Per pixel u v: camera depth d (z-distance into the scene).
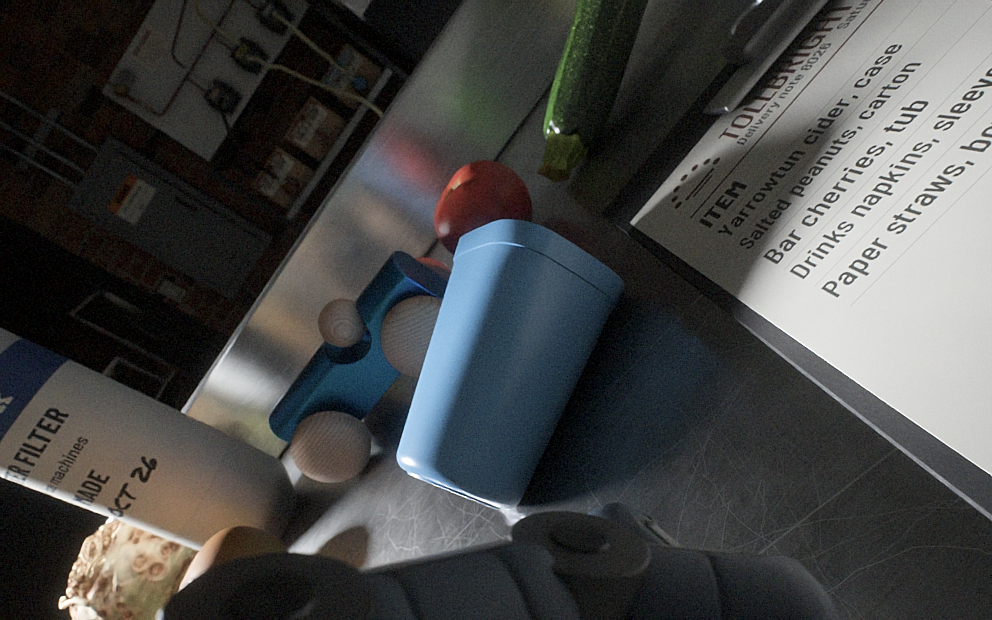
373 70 2.404
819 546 0.132
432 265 0.379
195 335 3.075
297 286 0.520
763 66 0.237
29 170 2.670
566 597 0.059
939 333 0.132
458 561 0.059
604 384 0.226
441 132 0.503
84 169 2.680
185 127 2.488
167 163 2.786
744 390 0.172
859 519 0.128
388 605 0.052
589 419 0.222
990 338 0.123
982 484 0.112
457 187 0.341
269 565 0.055
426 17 2.076
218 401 0.539
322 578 0.054
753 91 0.245
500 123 0.512
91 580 0.435
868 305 0.150
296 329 0.533
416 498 0.300
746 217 0.206
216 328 3.099
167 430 0.402
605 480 0.198
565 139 0.347
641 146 0.309
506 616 0.055
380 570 0.057
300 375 0.376
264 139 2.846
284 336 0.532
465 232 0.336
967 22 0.174
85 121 2.654
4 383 0.355
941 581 0.111
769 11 0.249
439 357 0.223
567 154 0.349
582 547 0.065
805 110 0.211
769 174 0.208
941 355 0.129
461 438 0.204
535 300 0.215
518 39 0.492
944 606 0.109
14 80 2.546
